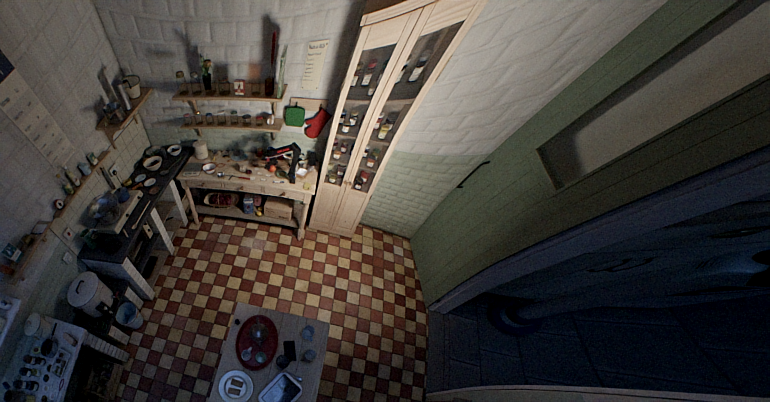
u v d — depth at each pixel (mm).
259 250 2894
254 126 1876
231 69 1639
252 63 1583
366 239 2849
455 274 1955
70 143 1572
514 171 1552
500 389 1389
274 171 2237
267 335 1672
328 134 1850
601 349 2208
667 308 2306
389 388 2279
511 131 1642
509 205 1533
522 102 1547
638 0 1366
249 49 1531
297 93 1674
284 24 1420
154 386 2488
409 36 1211
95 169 1793
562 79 1495
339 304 2603
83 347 2488
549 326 2308
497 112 1574
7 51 1276
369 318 2526
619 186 1229
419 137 1721
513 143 1601
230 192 2865
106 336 2468
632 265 1916
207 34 1533
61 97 1475
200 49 1597
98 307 1993
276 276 2765
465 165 1819
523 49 1414
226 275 2823
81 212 1918
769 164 1120
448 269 2053
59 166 1545
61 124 1492
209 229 3061
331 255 2803
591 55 1452
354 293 2630
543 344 2249
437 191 2063
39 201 1459
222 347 2559
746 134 1102
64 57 1484
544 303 2083
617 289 1835
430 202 2197
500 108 1562
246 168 2231
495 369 2202
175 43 1614
